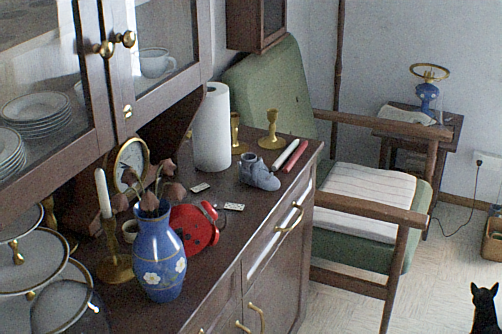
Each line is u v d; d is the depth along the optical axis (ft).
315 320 7.108
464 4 7.764
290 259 5.400
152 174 4.661
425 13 8.106
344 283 6.403
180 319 3.347
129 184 3.236
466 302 7.282
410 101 8.922
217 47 6.219
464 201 9.303
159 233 3.226
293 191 5.056
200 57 4.007
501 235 7.754
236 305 4.233
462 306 7.217
